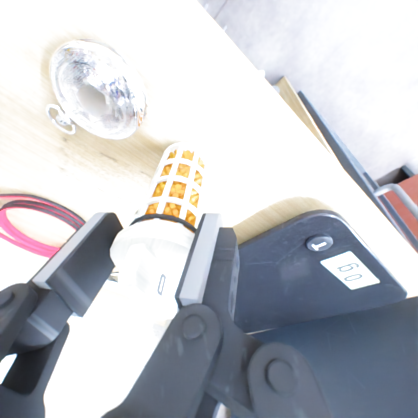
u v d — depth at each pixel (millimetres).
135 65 112
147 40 104
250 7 717
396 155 1022
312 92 872
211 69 110
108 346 346
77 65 100
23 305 62
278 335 398
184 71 112
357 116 919
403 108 883
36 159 158
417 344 262
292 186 155
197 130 133
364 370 286
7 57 114
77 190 176
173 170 115
